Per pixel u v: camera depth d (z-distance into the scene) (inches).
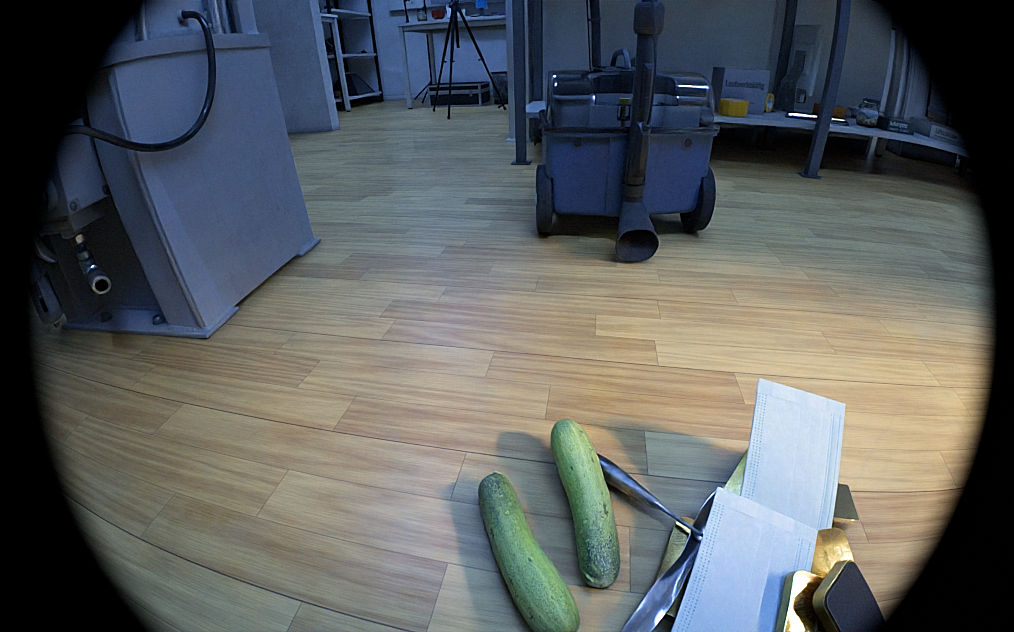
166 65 22.61
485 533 15.98
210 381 23.99
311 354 26.12
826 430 15.18
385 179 63.19
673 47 75.52
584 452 16.55
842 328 26.71
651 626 12.33
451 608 13.59
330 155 82.52
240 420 21.27
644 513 16.44
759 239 39.84
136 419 21.16
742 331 26.87
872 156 77.61
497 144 84.55
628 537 15.61
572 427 17.39
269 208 34.48
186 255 26.03
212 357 26.04
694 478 17.71
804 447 14.97
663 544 15.28
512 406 21.81
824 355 24.39
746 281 32.62
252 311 30.89
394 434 20.41
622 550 15.18
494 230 43.45
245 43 29.23
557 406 21.72
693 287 32.01
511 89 83.03
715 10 70.61
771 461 14.84
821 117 56.09
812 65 64.07
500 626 13.07
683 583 13.26
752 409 20.98
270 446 19.79
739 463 17.60
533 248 39.20
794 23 65.90
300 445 19.86
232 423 21.08
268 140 33.64
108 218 26.87
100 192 23.02
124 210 23.55
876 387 21.71
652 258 36.60
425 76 187.09
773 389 15.83
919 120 60.28
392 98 194.72
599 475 16.05
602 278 33.67
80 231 23.64
